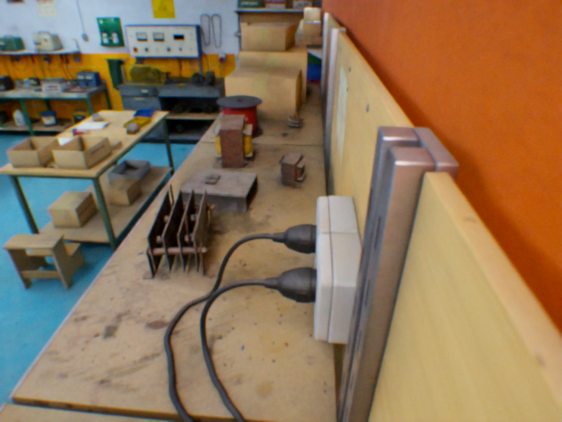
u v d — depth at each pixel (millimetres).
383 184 214
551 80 139
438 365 157
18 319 2562
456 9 236
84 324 493
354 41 826
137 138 3351
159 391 412
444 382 150
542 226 142
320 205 454
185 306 516
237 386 419
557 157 134
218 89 5014
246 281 392
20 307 2661
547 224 139
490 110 187
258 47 1401
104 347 462
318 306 351
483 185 192
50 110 5758
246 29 1376
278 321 503
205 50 5406
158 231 586
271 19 5117
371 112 362
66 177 2780
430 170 190
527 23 155
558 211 133
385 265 224
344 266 354
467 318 132
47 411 388
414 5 337
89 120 3804
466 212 154
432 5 285
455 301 143
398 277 228
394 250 218
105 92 5778
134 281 569
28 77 5772
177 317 498
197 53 5246
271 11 5064
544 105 143
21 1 5263
